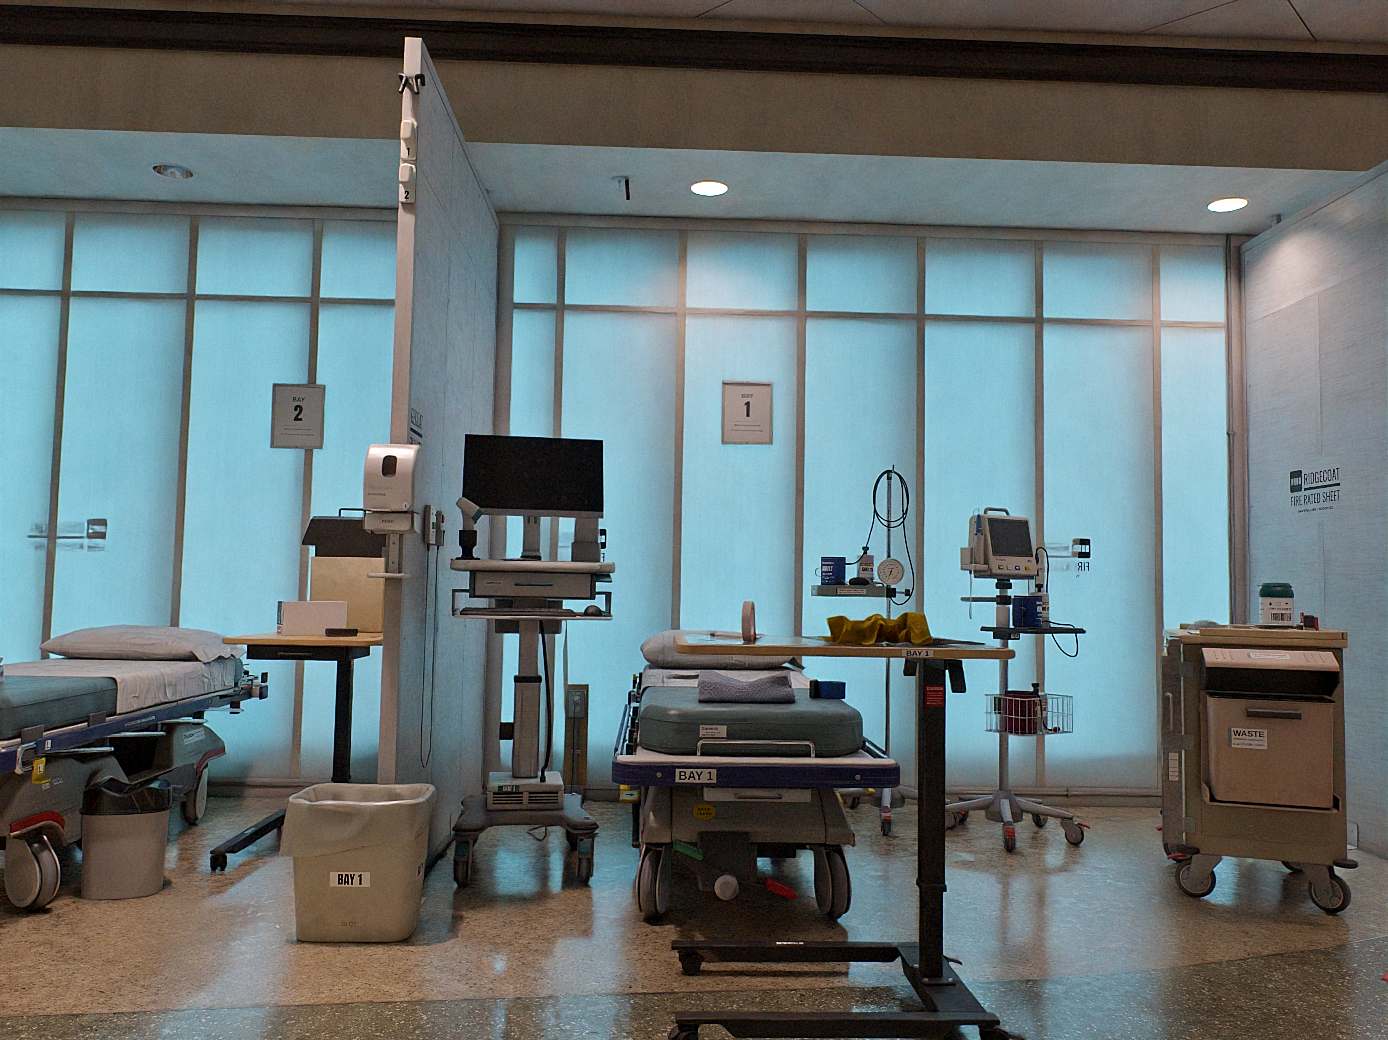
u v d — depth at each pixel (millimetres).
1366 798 4349
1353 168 4565
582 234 5269
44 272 5161
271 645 3954
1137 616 5247
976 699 5193
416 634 3599
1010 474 5269
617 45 4435
